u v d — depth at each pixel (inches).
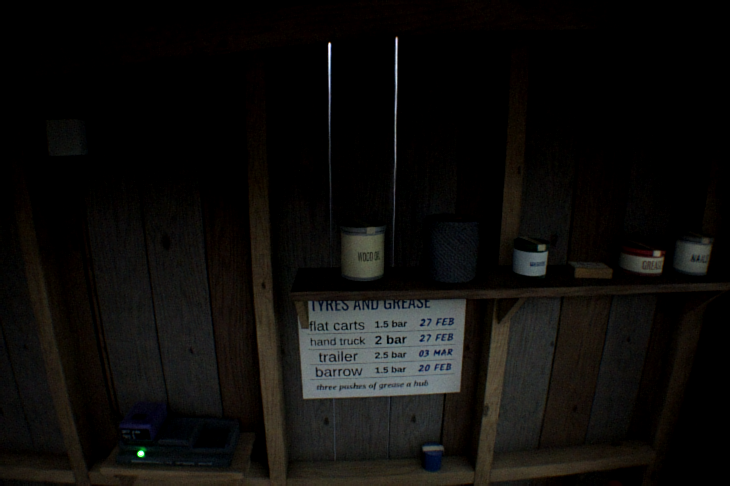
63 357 39.49
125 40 30.62
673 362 43.77
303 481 43.40
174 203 38.65
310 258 40.54
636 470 48.87
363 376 43.66
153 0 28.86
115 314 40.89
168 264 39.97
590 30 36.71
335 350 42.81
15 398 42.64
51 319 37.91
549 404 45.90
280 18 30.95
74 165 34.56
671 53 37.47
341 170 38.76
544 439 47.04
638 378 45.87
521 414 45.99
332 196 39.27
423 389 44.39
